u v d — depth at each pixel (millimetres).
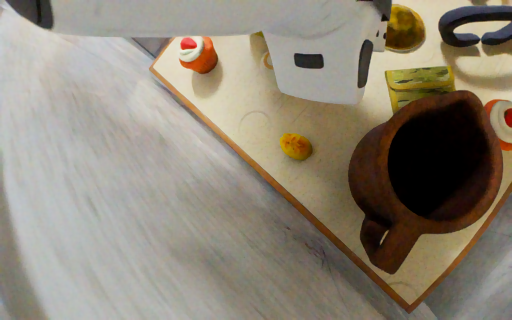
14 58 105
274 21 75
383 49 177
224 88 407
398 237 149
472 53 269
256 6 60
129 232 86
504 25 247
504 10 181
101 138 126
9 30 123
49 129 92
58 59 164
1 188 51
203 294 87
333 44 116
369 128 320
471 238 253
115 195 97
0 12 129
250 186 312
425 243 277
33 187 63
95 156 108
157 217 109
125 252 76
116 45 541
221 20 62
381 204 173
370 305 230
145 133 190
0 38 104
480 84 264
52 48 172
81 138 109
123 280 65
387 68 317
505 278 449
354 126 327
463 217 133
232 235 153
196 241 117
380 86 319
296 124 357
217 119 405
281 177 357
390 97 308
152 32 57
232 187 248
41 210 59
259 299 110
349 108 332
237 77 401
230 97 401
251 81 391
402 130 235
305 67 137
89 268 59
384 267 152
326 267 242
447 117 164
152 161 156
